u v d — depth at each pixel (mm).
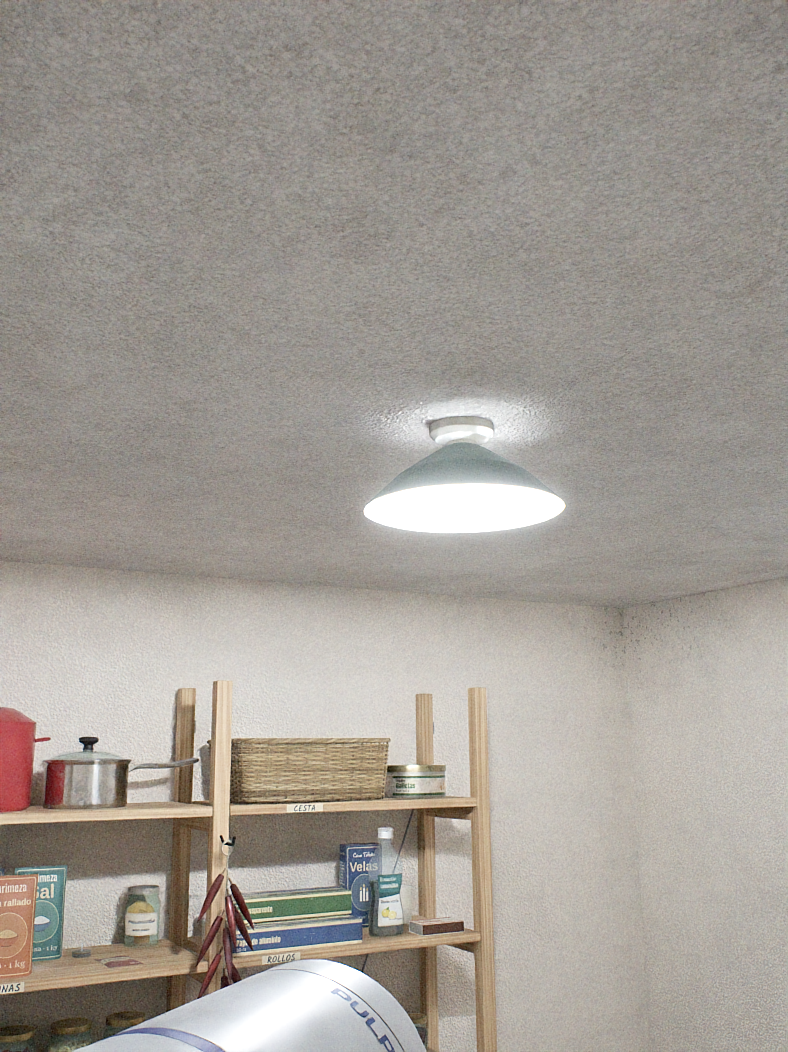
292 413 1309
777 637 2580
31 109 691
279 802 2214
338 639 2627
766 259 911
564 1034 2710
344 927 2170
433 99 684
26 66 648
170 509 1811
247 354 1115
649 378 1198
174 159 750
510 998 2654
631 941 2875
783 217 840
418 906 2582
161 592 2428
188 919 2303
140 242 870
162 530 1978
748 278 947
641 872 2931
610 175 776
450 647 2786
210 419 1329
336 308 1003
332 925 2158
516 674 2873
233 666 2476
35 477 1596
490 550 2203
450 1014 2564
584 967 2783
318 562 2321
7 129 712
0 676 2217
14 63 645
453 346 1099
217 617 2482
